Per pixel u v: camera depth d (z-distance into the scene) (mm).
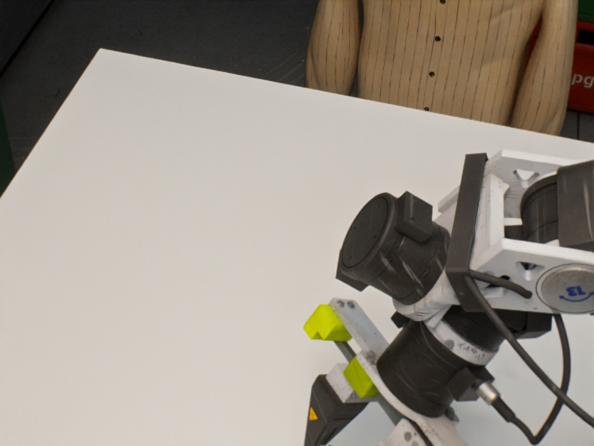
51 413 757
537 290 536
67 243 888
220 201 938
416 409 605
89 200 930
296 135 1015
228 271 873
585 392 796
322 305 666
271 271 875
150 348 807
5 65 2332
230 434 751
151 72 1082
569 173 554
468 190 566
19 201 924
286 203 940
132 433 747
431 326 582
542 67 1272
